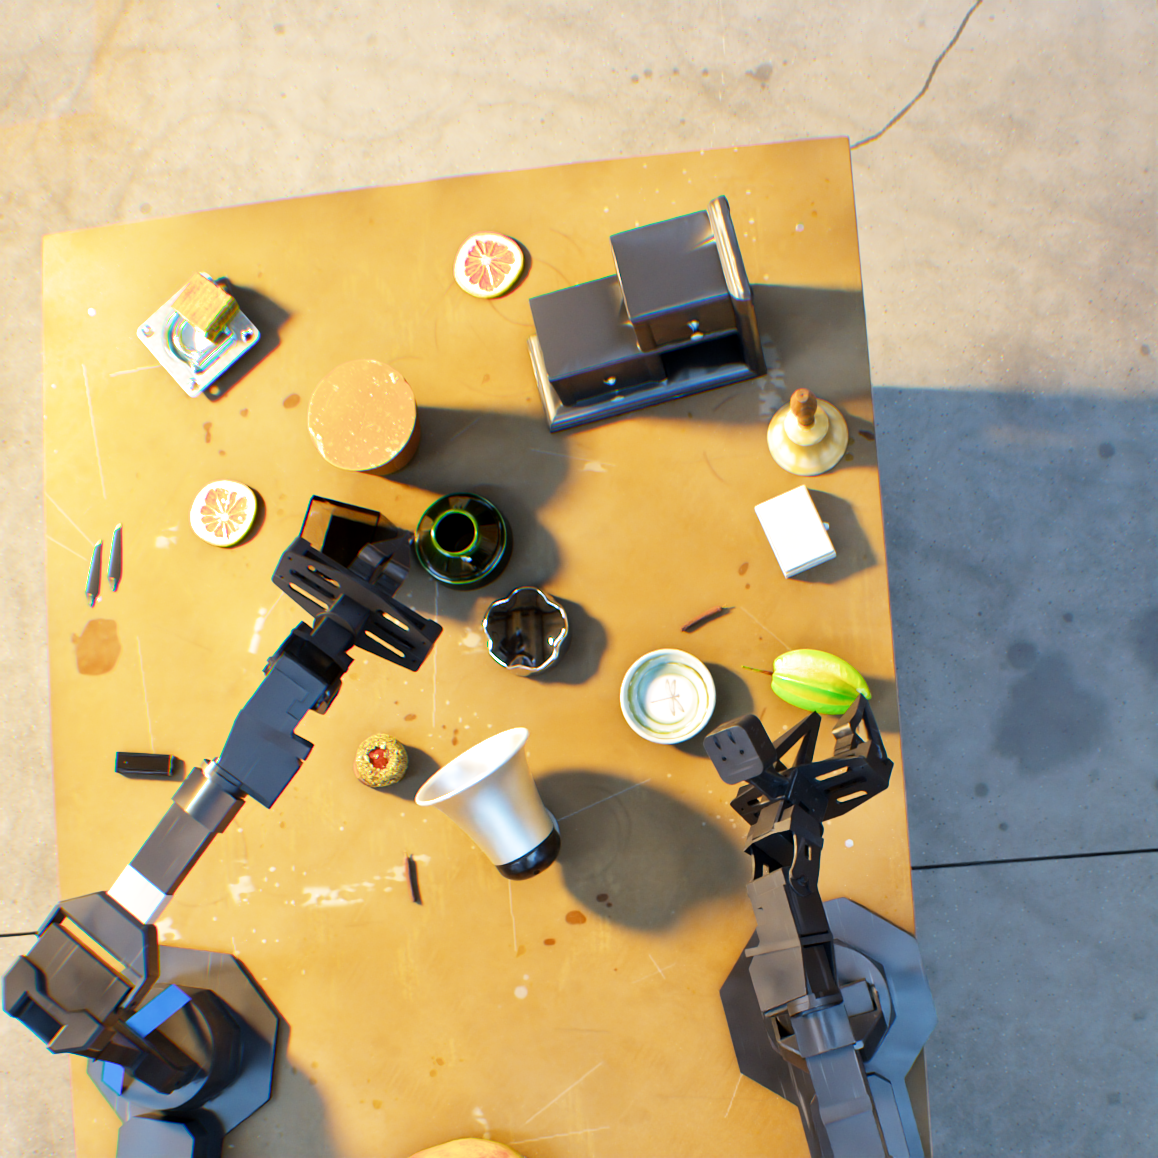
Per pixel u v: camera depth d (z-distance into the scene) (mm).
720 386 1949
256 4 2849
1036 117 2748
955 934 2712
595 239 1973
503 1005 1949
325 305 1992
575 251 1974
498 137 2809
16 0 2882
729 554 1949
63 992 1538
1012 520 2728
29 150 2868
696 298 1745
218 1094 1957
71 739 1995
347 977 1962
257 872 1973
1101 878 2700
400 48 2827
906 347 2749
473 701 1963
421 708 1967
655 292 1749
